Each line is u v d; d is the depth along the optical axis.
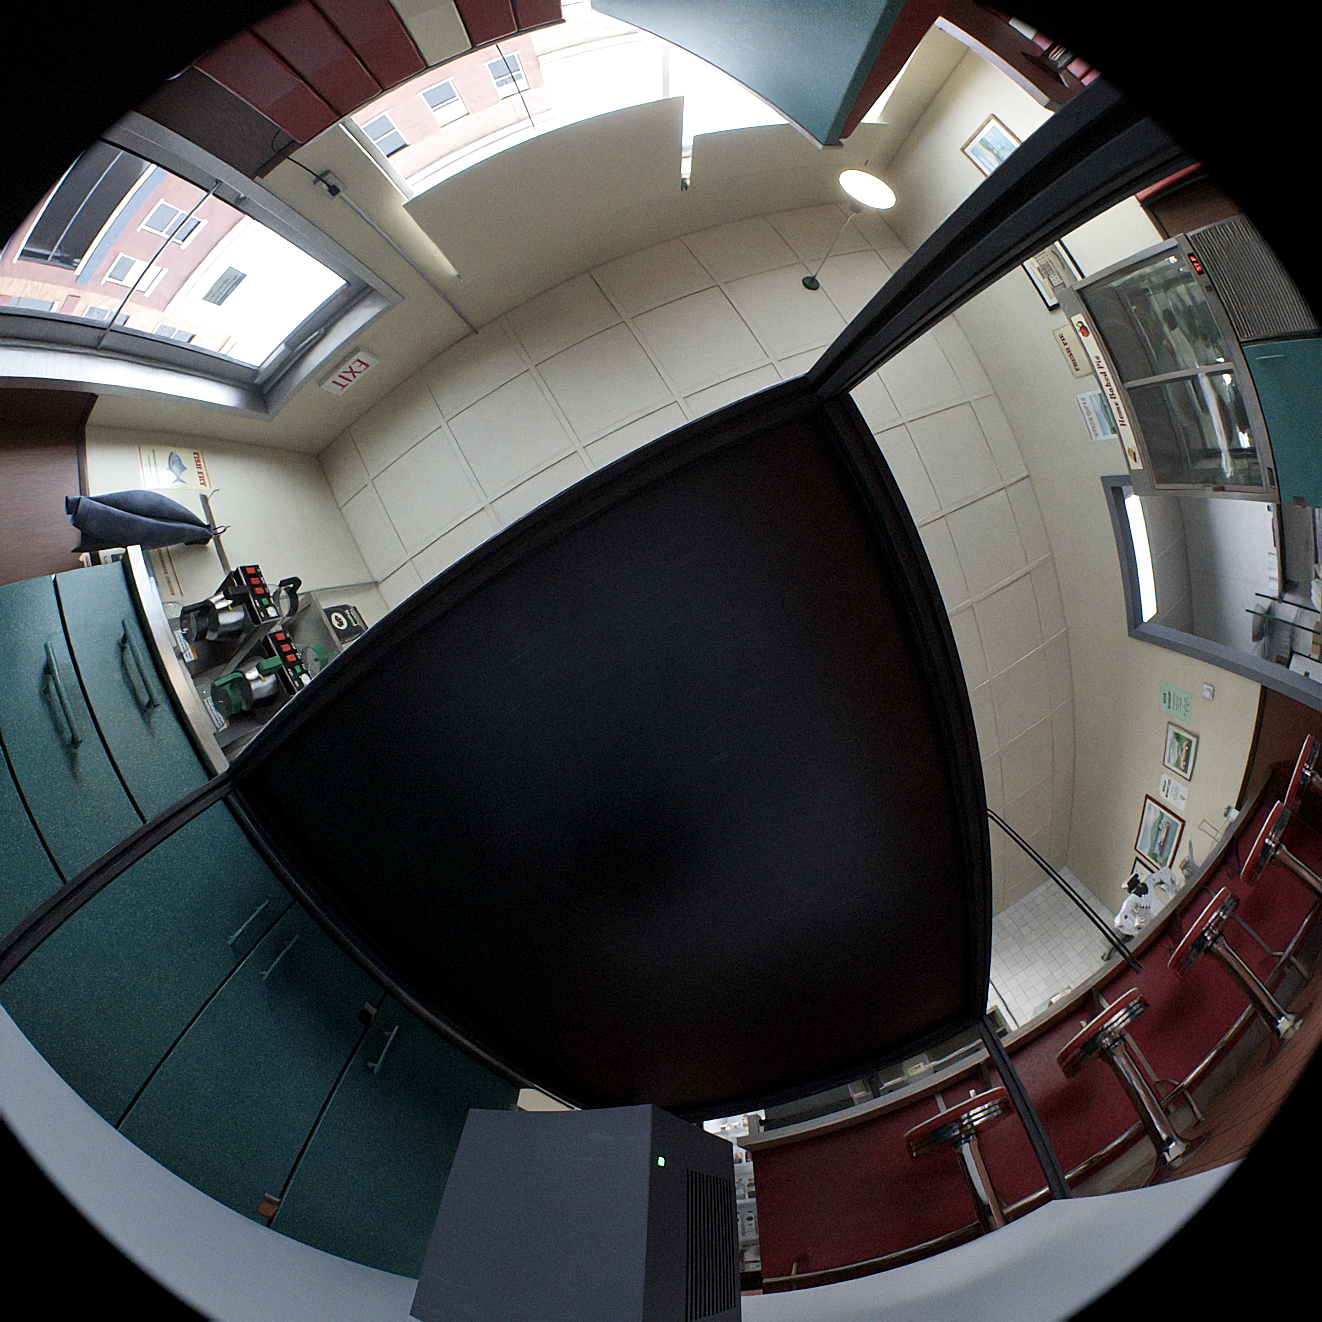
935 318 0.170
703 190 1.283
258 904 0.589
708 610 0.448
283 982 0.539
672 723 0.486
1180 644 1.154
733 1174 0.296
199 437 1.195
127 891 0.330
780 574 0.433
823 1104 1.186
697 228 1.639
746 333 1.893
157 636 0.540
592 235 1.477
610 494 0.386
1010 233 0.068
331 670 0.452
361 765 0.528
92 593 0.396
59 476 0.447
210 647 0.936
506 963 0.631
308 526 1.937
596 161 0.898
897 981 0.626
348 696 0.498
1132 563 1.414
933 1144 0.538
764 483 0.406
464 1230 0.168
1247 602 1.175
